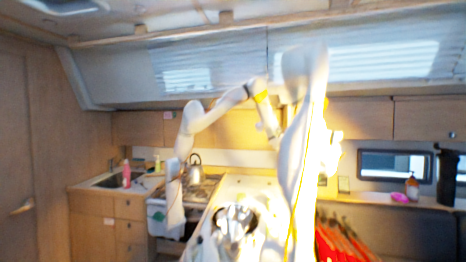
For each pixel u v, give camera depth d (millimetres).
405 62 893
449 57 849
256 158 1676
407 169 1592
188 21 946
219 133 1554
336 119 1158
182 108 1652
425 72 896
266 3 790
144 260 1255
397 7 692
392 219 1079
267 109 704
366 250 762
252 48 1027
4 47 1021
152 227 1199
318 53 337
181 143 752
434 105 1047
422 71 897
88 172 1532
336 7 735
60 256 1315
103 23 957
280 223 887
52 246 1264
